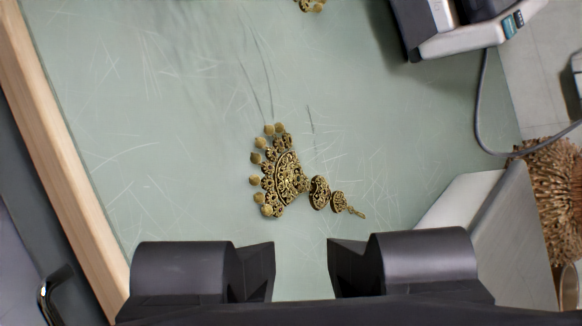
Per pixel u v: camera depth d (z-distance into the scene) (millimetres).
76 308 451
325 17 503
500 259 503
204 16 404
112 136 342
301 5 478
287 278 437
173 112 377
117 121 346
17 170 417
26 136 328
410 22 519
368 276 143
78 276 427
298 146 461
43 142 320
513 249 527
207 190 391
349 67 521
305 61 478
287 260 439
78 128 326
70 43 327
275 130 438
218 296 126
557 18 730
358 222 507
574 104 762
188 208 378
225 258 132
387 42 572
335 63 506
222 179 401
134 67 358
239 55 425
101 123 338
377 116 544
